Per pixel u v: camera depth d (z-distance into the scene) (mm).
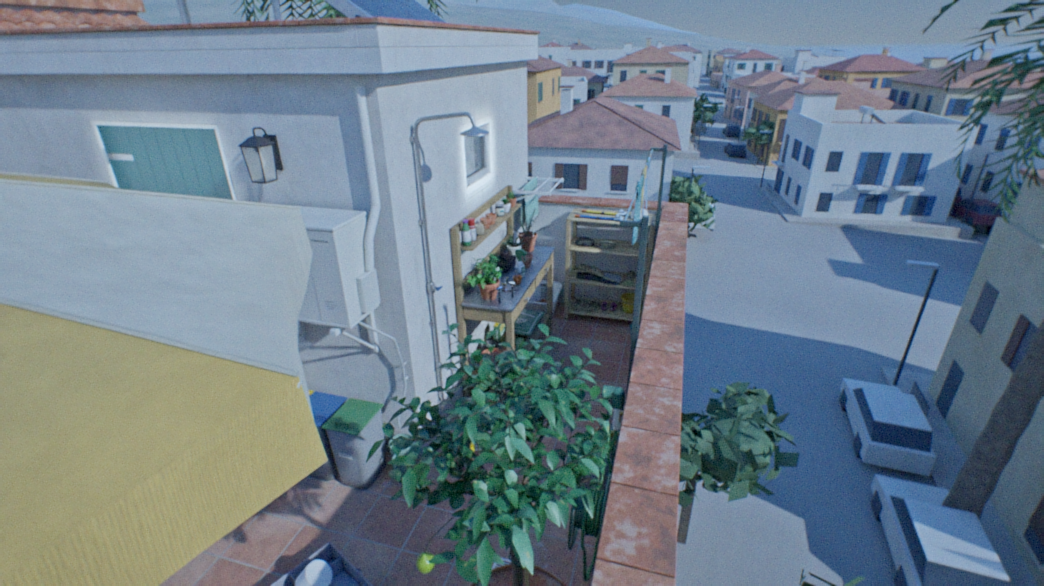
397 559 2670
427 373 3212
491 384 1508
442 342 3382
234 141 2696
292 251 1019
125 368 517
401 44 2319
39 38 2655
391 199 2575
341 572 2604
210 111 2660
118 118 2855
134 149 2918
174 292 690
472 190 3584
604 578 1407
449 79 3047
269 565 2649
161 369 527
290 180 2697
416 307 2968
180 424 493
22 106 3025
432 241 3072
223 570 2627
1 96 3040
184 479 478
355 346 3064
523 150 4638
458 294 3458
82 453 450
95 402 485
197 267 791
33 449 441
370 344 2980
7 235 698
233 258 866
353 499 3030
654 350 2453
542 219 4998
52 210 802
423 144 2830
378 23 2137
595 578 1407
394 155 2555
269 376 556
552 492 1331
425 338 3129
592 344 4566
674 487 1692
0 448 434
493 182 3976
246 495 536
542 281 5214
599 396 3888
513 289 3650
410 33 2382
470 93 3364
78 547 410
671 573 1417
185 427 492
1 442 438
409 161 2704
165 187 2971
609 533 1536
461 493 1530
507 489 1346
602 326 4856
